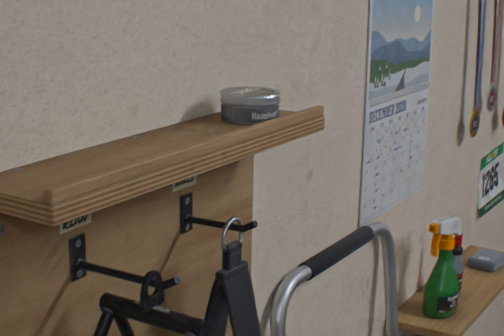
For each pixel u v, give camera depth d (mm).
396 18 1502
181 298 1042
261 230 1219
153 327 1002
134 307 833
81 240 869
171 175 821
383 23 1458
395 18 1498
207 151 868
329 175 1376
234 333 988
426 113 1694
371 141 1486
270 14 1150
